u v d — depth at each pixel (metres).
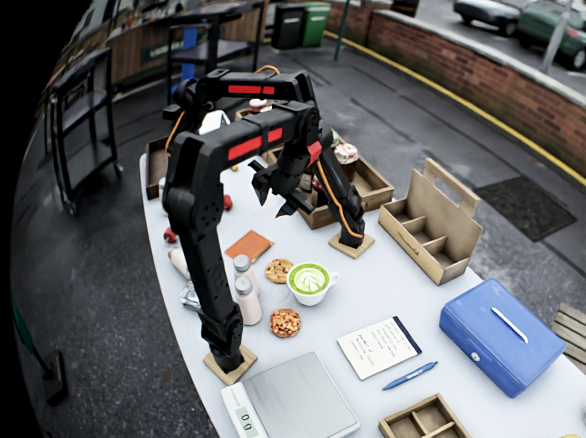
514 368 0.738
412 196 1.049
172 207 0.373
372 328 0.798
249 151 0.452
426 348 0.812
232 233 0.868
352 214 0.868
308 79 0.691
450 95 3.972
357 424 0.619
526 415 0.757
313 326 0.765
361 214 0.940
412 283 0.934
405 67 4.481
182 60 1.914
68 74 0.804
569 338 1.346
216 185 0.390
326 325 0.777
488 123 3.704
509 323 0.808
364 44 4.834
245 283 0.656
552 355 0.787
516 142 3.555
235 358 0.606
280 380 0.620
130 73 2.542
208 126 1.403
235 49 2.143
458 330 0.805
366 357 0.744
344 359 0.734
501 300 0.860
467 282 0.989
